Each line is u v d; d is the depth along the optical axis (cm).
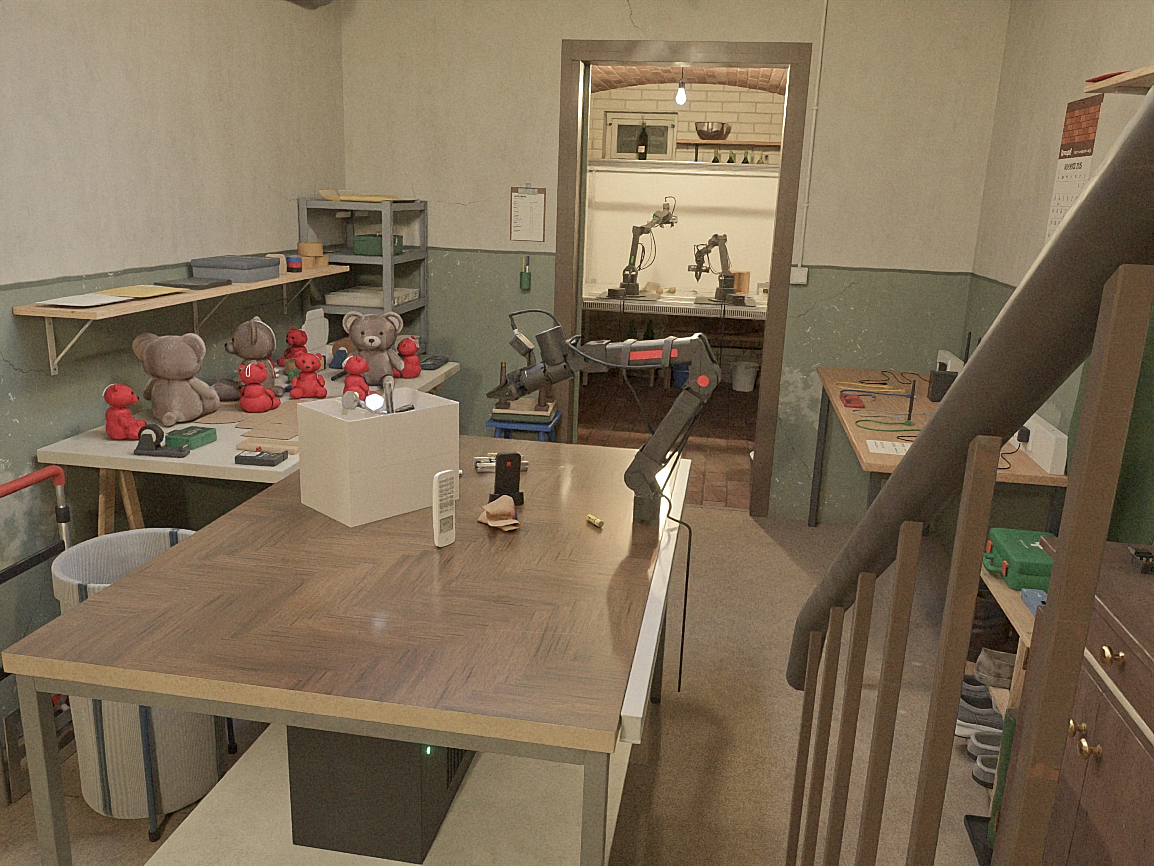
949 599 46.9
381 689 132.3
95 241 264.5
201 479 329.1
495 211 423.9
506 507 198.3
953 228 394.0
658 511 202.7
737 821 224.9
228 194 332.3
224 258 315.6
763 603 346.2
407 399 221.9
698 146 710.7
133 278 282.7
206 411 283.8
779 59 388.1
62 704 249.5
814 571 377.7
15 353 237.7
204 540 184.1
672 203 673.1
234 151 334.1
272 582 166.1
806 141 394.8
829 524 433.1
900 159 390.6
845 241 402.4
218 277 307.8
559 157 412.8
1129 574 164.7
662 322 749.2
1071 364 36.5
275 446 255.4
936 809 49.5
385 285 387.2
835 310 410.4
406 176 426.5
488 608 159.0
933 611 344.8
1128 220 28.0
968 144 384.9
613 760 209.1
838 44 383.4
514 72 407.1
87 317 232.5
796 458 430.0
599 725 125.4
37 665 138.0
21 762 237.1
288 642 144.8
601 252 690.3
